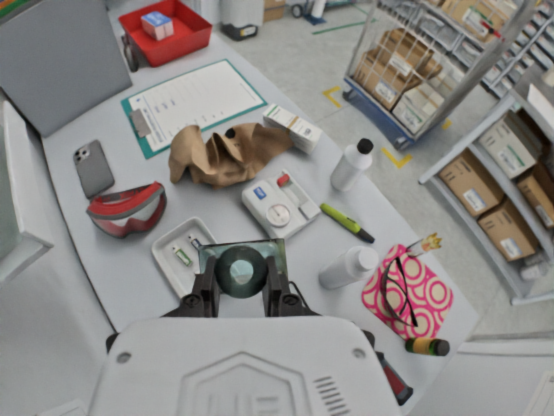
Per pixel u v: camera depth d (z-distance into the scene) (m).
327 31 2.348
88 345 0.319
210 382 0.069
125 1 2.305
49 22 0.324
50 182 0.519
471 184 1.414
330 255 0.506
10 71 0.329
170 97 0.602
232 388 0.068
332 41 2.278
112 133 0.548
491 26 0.846
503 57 2.160
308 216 0.494
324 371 0.076
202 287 0.133
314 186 0.559
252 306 0.452
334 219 0.536
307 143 0.549
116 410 0.054
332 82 2.009
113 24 2.086
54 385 0.197
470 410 0.380
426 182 1.747
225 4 1.775
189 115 0.586
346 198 0.559
